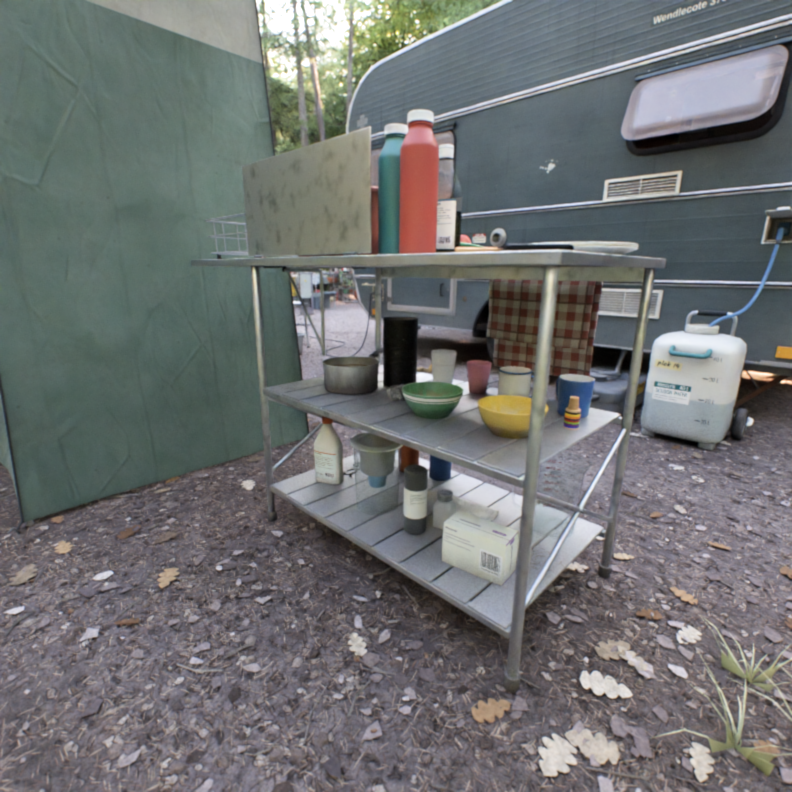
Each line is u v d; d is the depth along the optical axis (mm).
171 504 1531
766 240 2192
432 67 3300
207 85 1590
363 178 882
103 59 1365
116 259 1484
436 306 3668
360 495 1337
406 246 856
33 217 1312
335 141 917
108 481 1548
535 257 657
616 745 759
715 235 2328
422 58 3345
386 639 977
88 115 1366
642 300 1003
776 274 2191
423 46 3320
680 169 2380
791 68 2025
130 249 1507
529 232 3017
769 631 1008
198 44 1544
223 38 1597
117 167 1443
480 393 1263
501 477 787
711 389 1977
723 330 2378
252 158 1735
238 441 1866
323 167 957
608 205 2648
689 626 1018
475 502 1302
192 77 1558
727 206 2273
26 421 1356
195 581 1158
